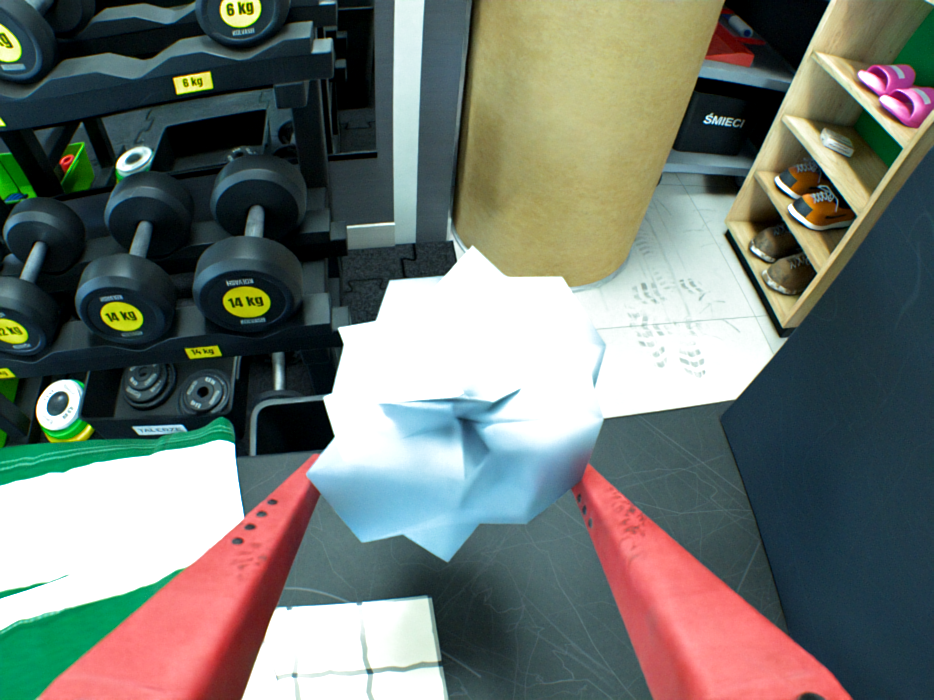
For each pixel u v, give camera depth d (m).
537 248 1.425
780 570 0.240
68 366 0.851
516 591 0.237
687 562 0.098
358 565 0.237
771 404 0.248
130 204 0.835
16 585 0.203
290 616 0.219
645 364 1.448
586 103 1.061
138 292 0.742
